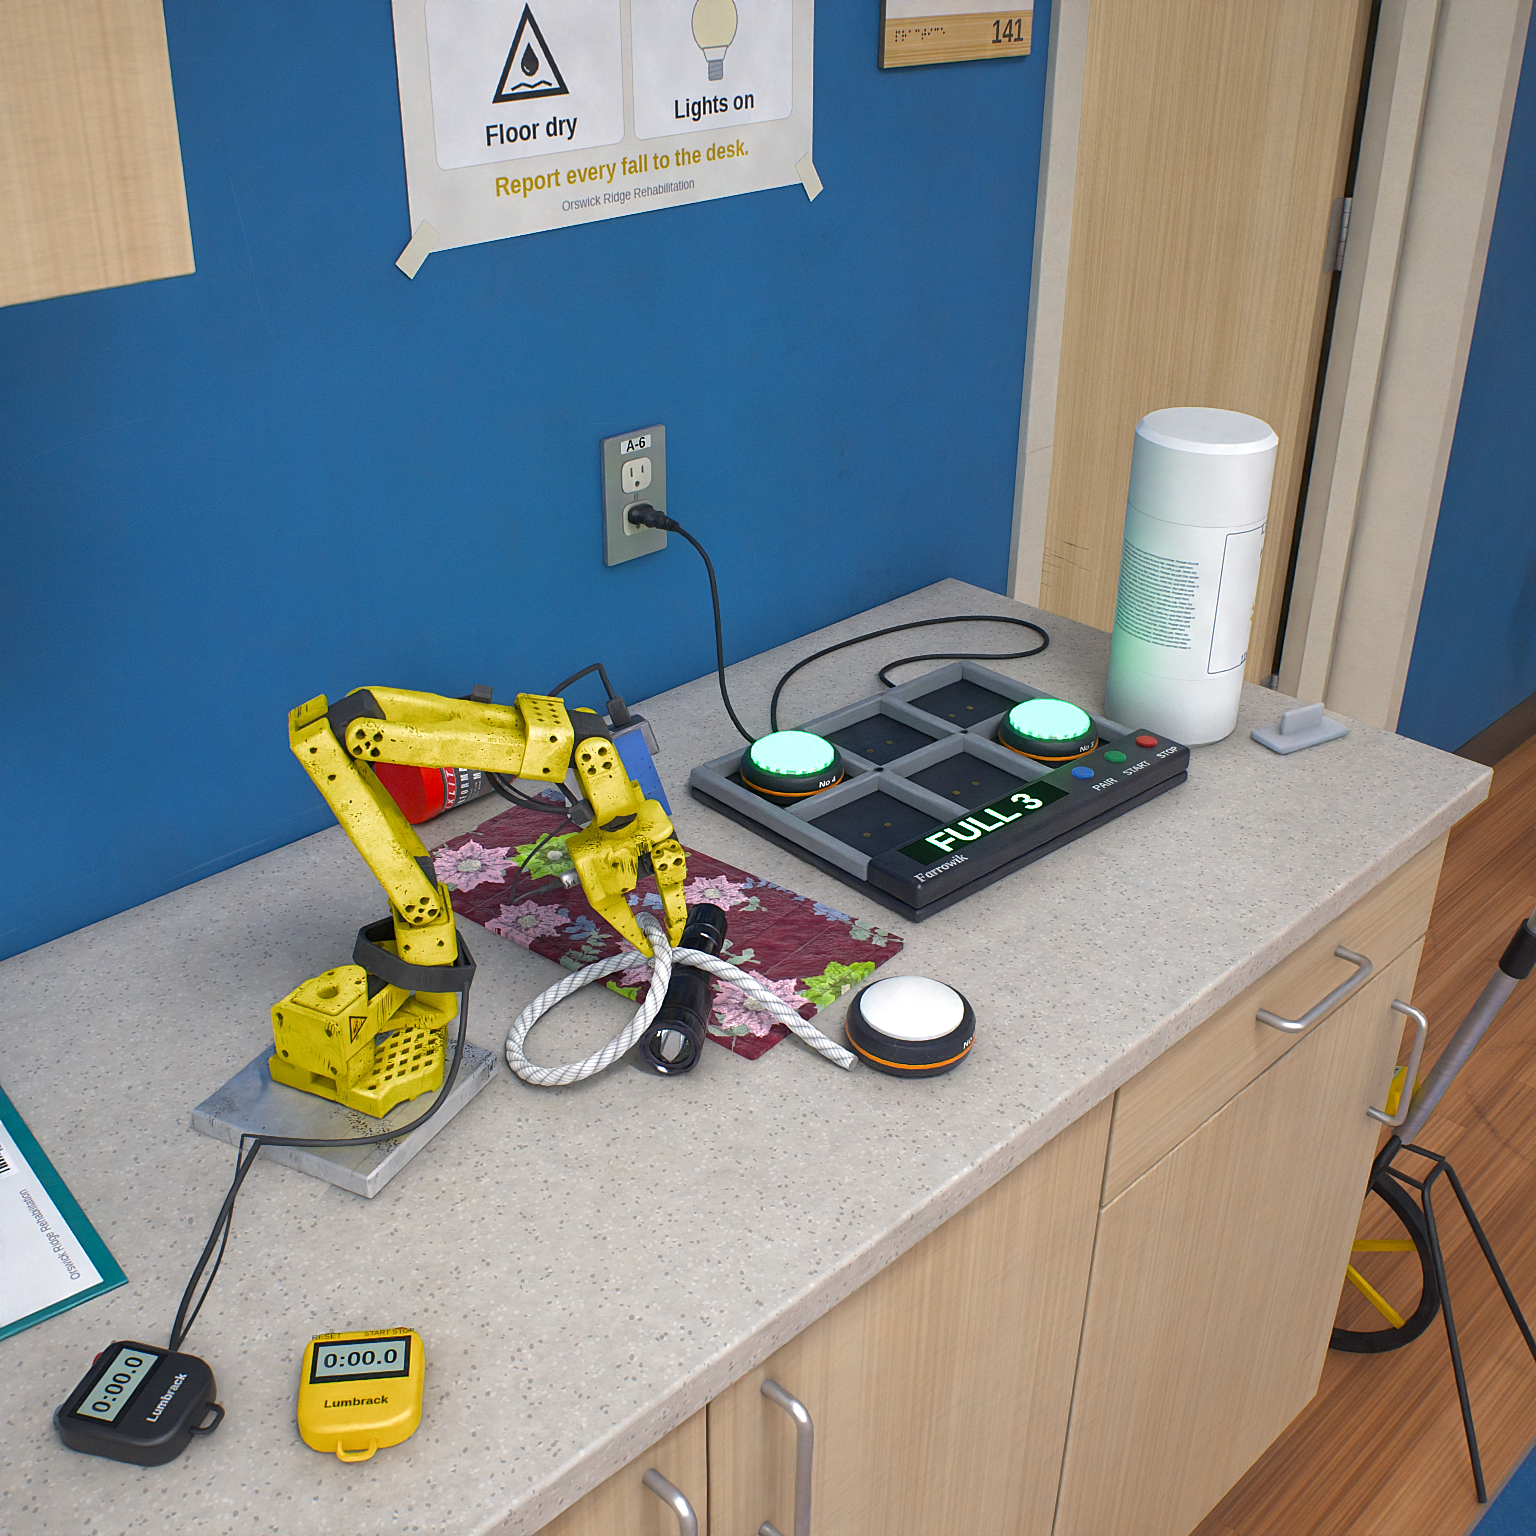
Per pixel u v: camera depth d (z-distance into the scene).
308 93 1.168
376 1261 0.965
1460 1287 2.181
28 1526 0.802
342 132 1.196
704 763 1.440
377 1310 0.932
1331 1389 2.033
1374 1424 1.986
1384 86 2.589
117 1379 0.859
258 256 1.183
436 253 1.287
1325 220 2.677
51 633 1.168
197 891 1.306
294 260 1.204
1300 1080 1.491
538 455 1.425
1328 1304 1.802
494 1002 1.186
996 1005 1.190
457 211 1.285
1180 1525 1.698
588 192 1.366
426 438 1.338
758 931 1.260
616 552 1.518
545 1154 1.048
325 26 1.159
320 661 1.338
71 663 1.187
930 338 1.737
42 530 1.139
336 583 1.324
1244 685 1.655
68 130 0.750
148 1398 0.850
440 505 1.370
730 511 1.613
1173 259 2.891
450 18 1.224
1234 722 1.550
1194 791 1.466
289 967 1.219
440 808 1.383
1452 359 2.658
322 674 1.343
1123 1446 1.491
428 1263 0.964
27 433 1.108
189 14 1.089
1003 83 1.684
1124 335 3.009
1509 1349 2.087
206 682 1.270
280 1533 0.804
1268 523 2.930
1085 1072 1.125
